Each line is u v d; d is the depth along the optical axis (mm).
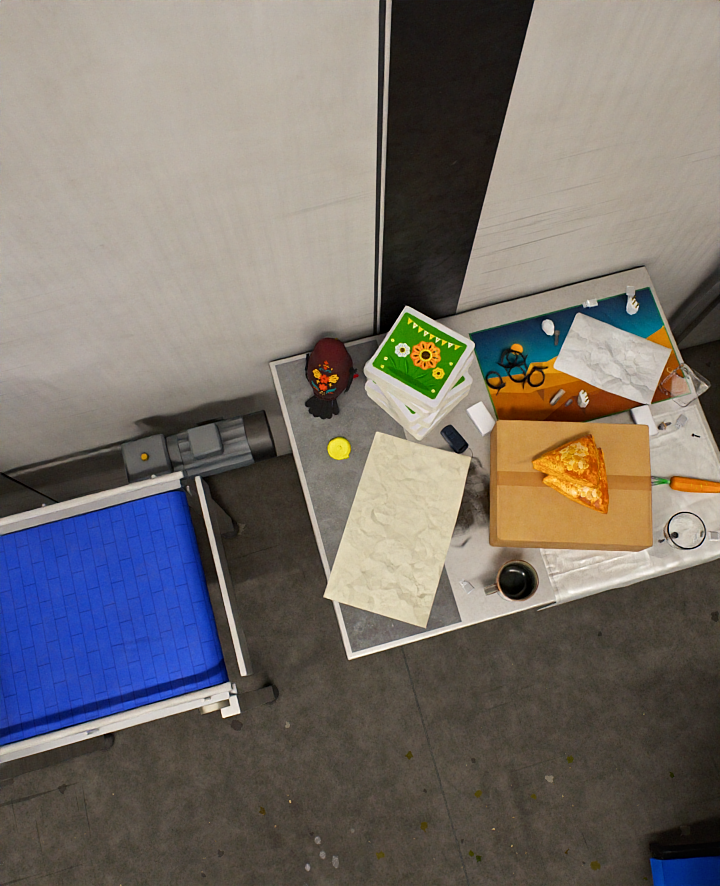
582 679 2570
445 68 1106
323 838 2454
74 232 1238
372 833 2458
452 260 1673
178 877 2427
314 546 2671
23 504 2484
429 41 1048
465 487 1844
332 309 1749
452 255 1651
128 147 1090
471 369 1915
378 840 2453
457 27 1038
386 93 1127
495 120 1251
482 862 2439
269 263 1487
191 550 1821
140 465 1852
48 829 2458
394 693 2558
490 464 1844
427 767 2504
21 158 1055
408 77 1103
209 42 956
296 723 2535
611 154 1448
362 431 1876
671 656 2588
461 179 1386
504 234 1632
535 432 1762
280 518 2694
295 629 2606
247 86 1041
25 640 1759
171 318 1588
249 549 2668
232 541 2675
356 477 1849
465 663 2581
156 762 2506
